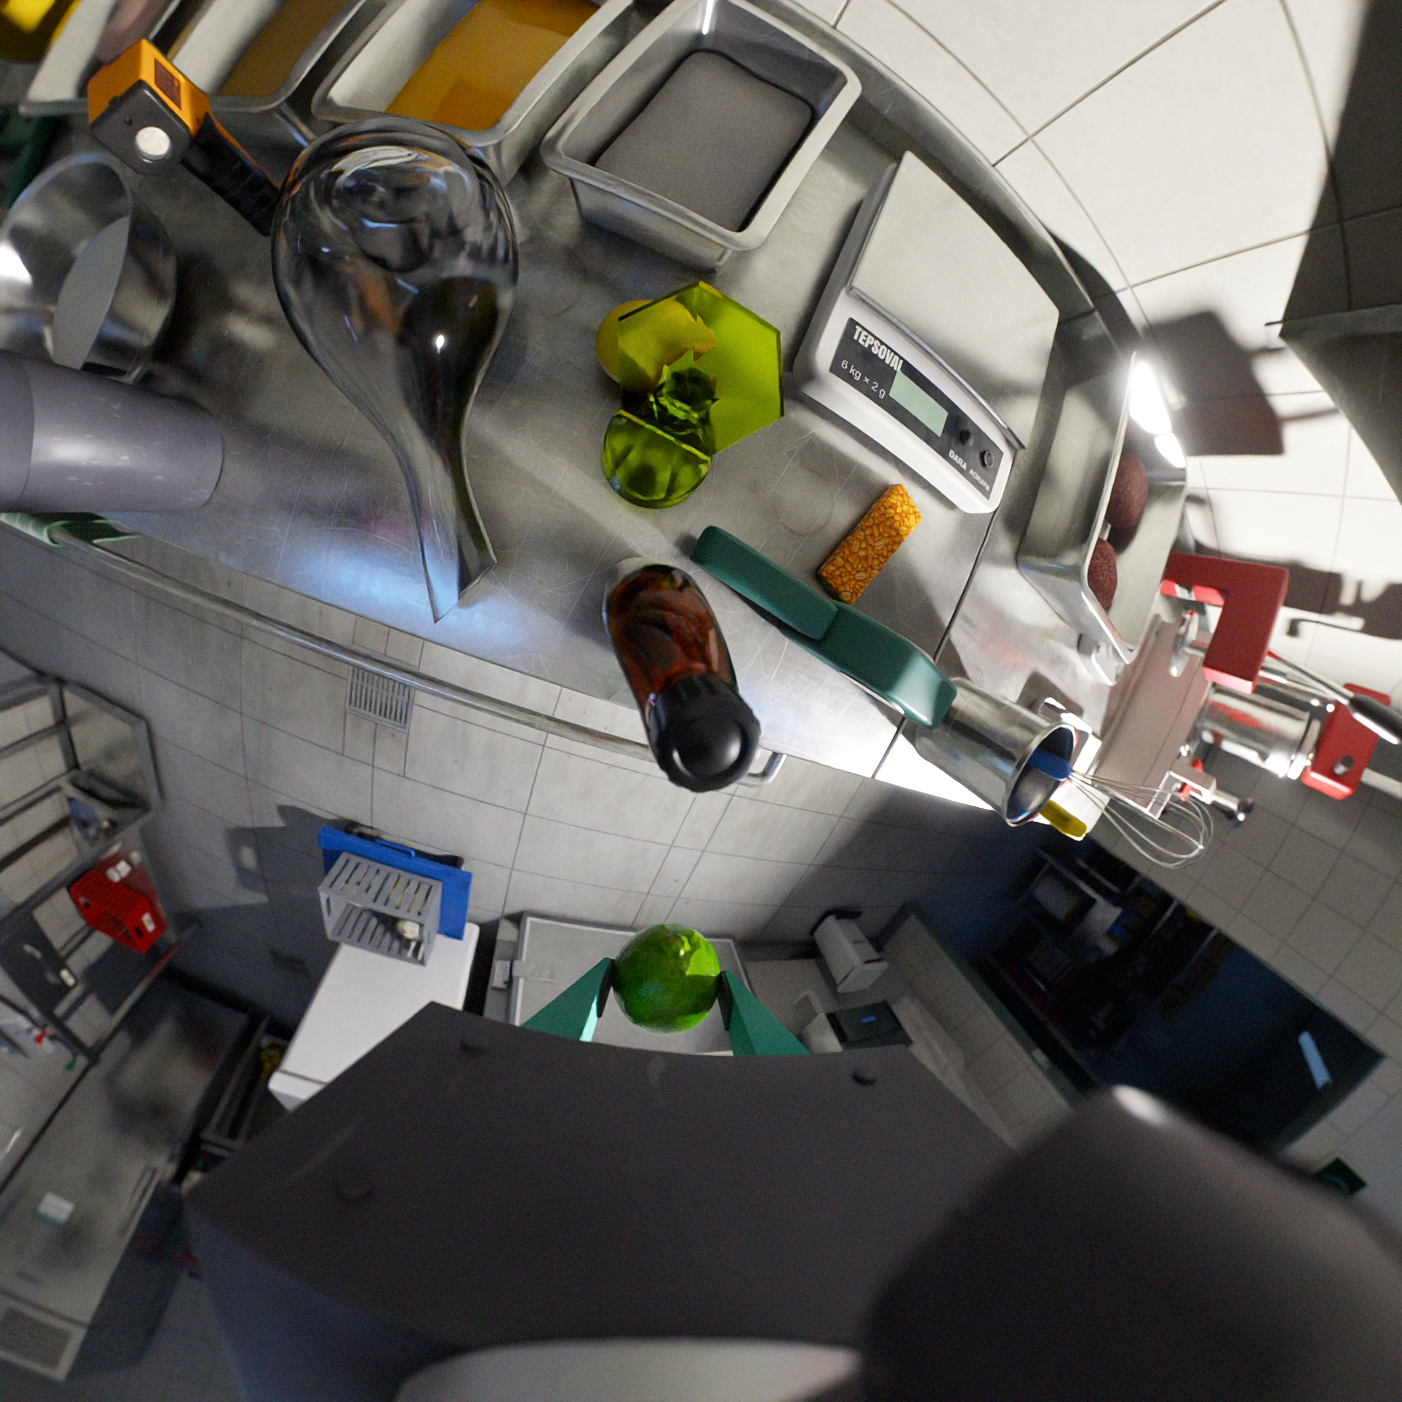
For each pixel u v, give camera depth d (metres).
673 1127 0.051
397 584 0.243
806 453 0.287
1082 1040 2.210
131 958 0.784
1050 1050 2.153
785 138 0.159
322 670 0.966
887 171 0.173
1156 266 0.154
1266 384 0.153
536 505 0.254
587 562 0.277
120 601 0.615
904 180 0.166
